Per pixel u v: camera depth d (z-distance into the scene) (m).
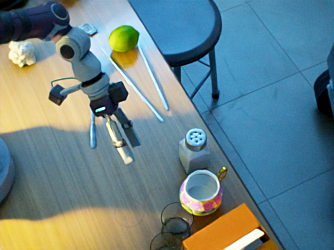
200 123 1.153
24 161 1.101
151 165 1.101
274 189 1.917
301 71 2.176
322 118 2.068
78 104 1.171
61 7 0.812
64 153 1.111
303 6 2.349
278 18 2.313
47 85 1.194
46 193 1.067
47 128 1.140
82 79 0.843
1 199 1.050
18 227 1.031
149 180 1.085
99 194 1.068
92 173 1.090
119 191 1.072
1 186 1.026
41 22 0.785
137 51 1.245
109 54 1.240
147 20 1.671
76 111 1.162
